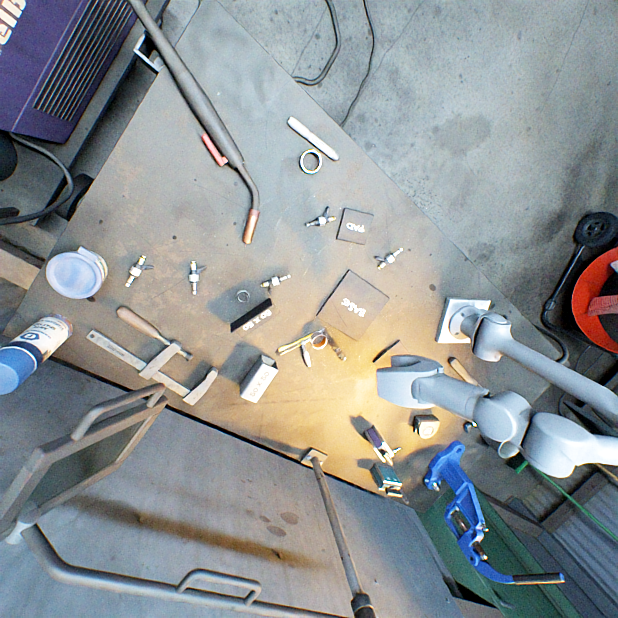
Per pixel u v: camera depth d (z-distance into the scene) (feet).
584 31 5.167
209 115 1.936
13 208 3.628
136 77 4.104
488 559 5.602
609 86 5.604
